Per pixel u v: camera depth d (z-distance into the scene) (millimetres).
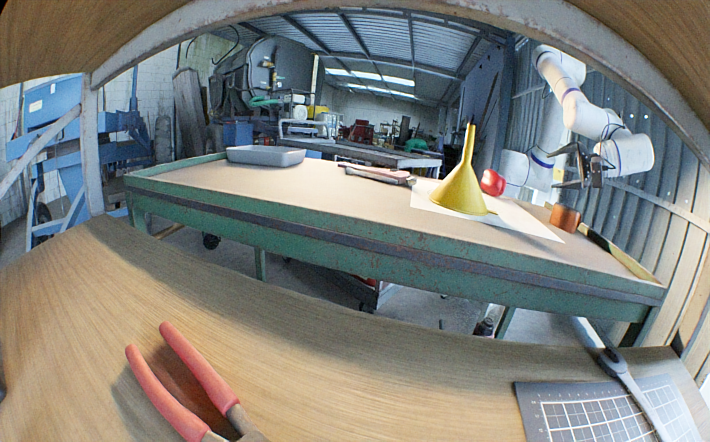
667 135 567
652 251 727
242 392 137
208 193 331
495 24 131
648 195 763
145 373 108
